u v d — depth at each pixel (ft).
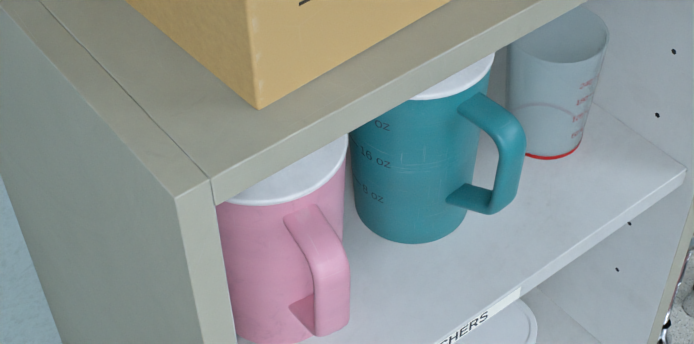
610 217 2.588
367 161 2.377
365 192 2.467
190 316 1.681
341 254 1.954
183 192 1.456
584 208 2.610
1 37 1.859
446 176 2.370
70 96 1.654
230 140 1.527
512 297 2.459
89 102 1.589
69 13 1.744
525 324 3.302
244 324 2.295
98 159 1.695
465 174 2.424
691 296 5.337
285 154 1.548
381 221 2.501
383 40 1.682
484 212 2.333
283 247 2.072
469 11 1.731
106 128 1.567
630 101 2.762
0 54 1.931
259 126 1.546
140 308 1.963
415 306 2.408
